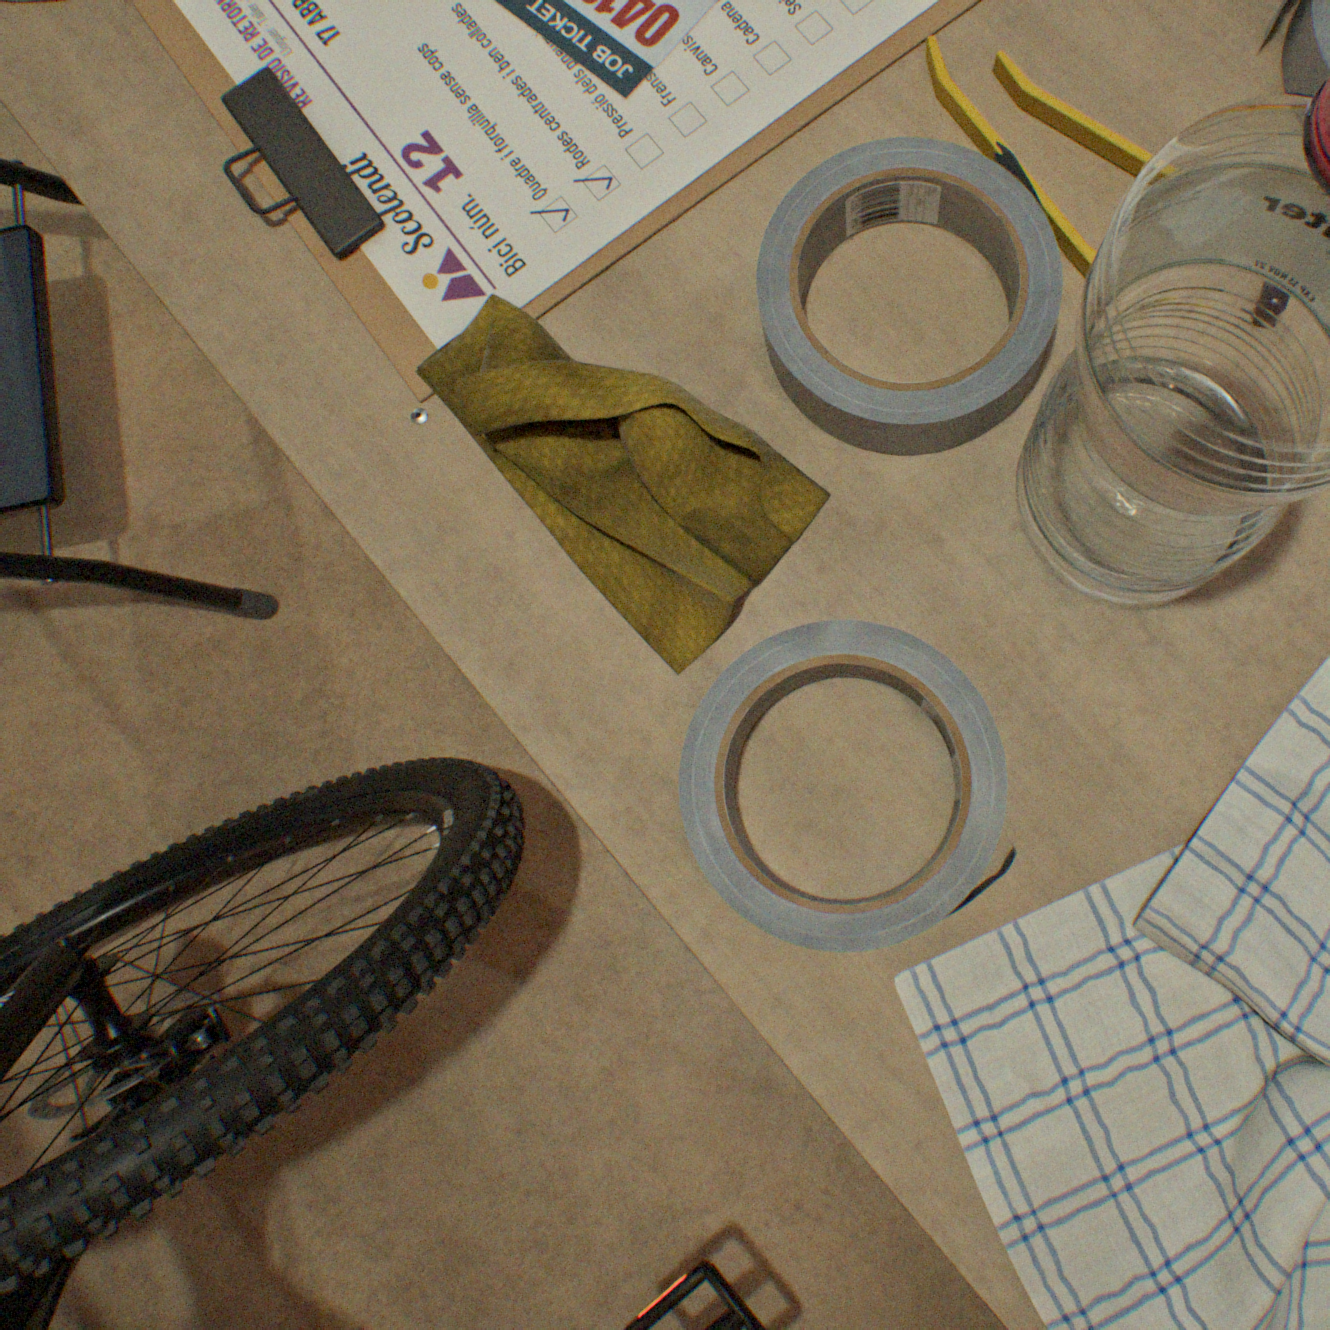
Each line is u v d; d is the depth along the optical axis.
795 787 0.549
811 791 0.549
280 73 0.621
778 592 0.566
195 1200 1.477
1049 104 0.588
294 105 0.611
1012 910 0.535
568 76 0.613
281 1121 1.490
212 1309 1.452
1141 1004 0.524
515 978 1.509
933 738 0.550
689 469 0.562
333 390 0.594
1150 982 0.525
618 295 0.596
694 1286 1.181
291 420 0.592
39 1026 1.036
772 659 0.515
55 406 1.437
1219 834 0.523
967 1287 1.421
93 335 1.693
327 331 0.599
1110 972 0.527
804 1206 1.446
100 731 1.589
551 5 0.621
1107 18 0.612
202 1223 1.471
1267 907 0.510
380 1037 1.503
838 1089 0.525
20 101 0.631
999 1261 0.509
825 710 0.555
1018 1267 0.506
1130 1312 0.488
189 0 0.632
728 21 0.615
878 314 0.588
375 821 1.399
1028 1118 0.517
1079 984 0.526
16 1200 0.853
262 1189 1.476
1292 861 0.521
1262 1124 0.494
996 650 0.556
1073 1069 0.520
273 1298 1.452
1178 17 0.610
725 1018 1.489
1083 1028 0.523
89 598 1.623
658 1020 1.492
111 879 1.499
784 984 0.534
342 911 1.533
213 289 0.606
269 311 0.603
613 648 0.564
